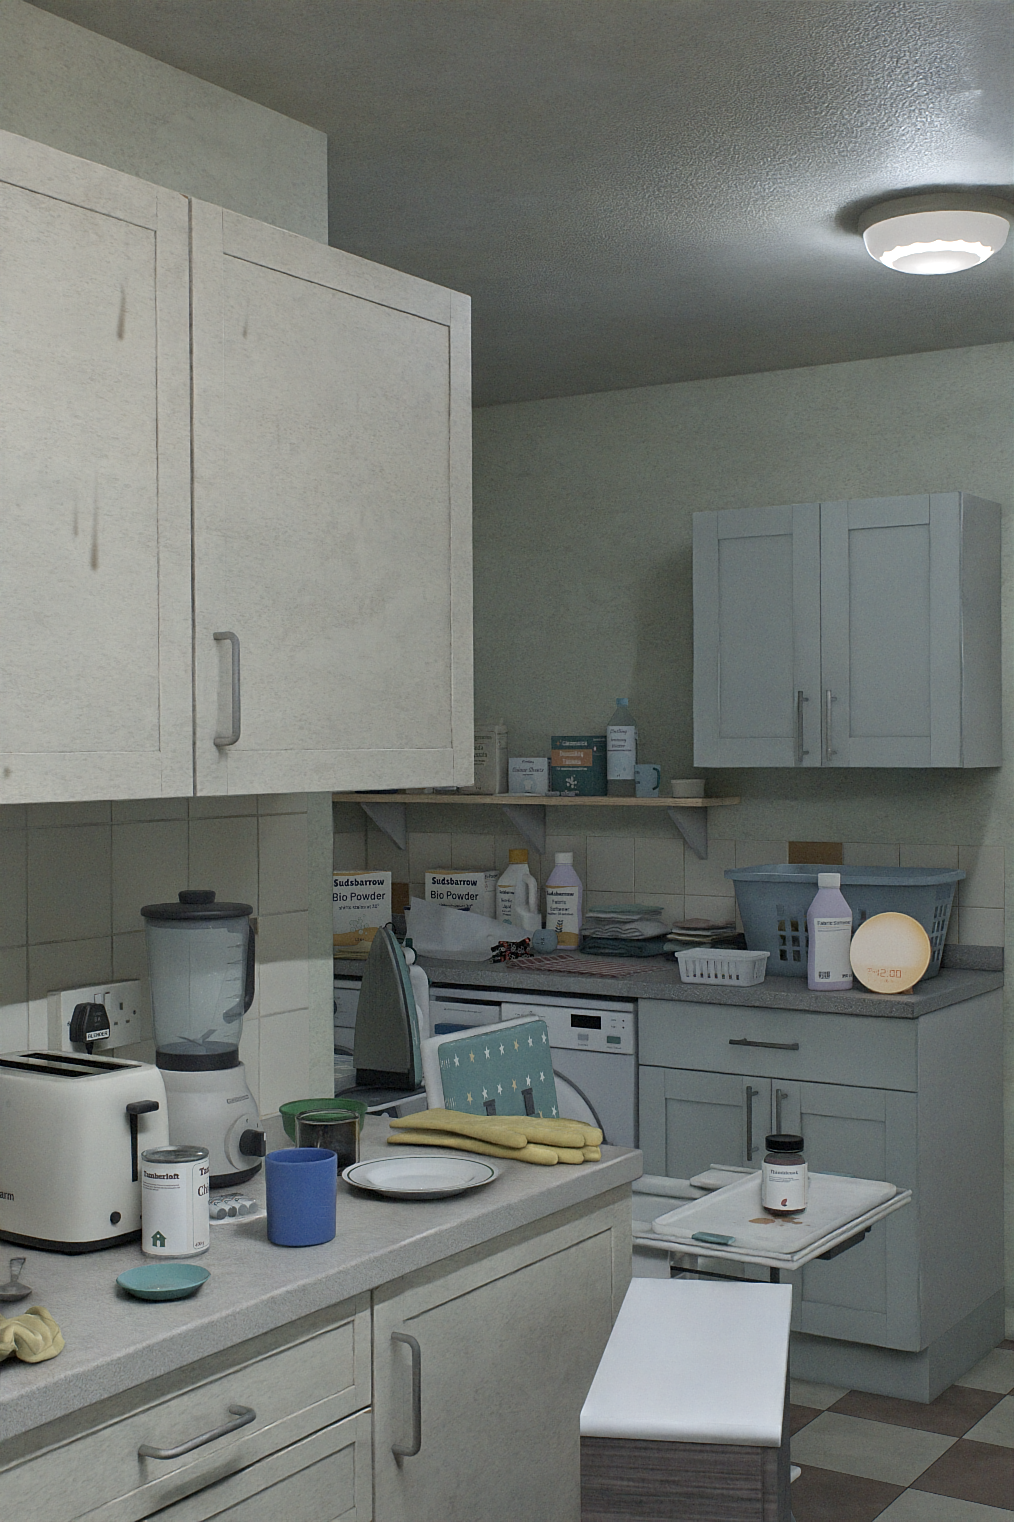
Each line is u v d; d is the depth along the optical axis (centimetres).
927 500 432.9
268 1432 193.6
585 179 320.1
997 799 455.2
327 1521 202.3
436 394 265.1
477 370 483.1
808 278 389.5
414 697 260.5
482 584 536.1
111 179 210.8
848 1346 420.9
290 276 237.9
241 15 247.3
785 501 484.8
